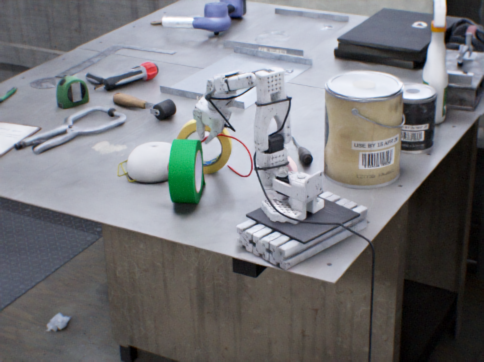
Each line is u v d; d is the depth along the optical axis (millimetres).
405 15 2805
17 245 3800
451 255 3094
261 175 1763
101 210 1869
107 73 2592
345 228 1672
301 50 2678
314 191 1703
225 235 1769
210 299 2790
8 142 2171
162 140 2173
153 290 2890
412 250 3159
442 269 3131
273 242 1659
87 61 2676
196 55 2713
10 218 4007
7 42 4242
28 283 3541
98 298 3447
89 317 3339
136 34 2905
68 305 3410
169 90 2432
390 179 1942
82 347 3180
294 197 1708
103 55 2721
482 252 3453
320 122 2249
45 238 3846
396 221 2378
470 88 2264
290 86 2471
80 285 3529
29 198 1923
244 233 1706
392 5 3224
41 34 4131
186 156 1820
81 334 3247
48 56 4119
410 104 2028
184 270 2795
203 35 2882
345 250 1710
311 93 2422
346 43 2622
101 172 2026
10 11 4166
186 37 2867
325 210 1749
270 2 3445
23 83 2535
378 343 2554
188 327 2879
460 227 3038
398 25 2716
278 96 1700
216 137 1969
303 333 2668
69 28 4042
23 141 2149
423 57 2551
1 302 3429
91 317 3338
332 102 1888
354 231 1668
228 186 1953
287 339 2705
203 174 1940
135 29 2952
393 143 1911
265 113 1692
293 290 2625
